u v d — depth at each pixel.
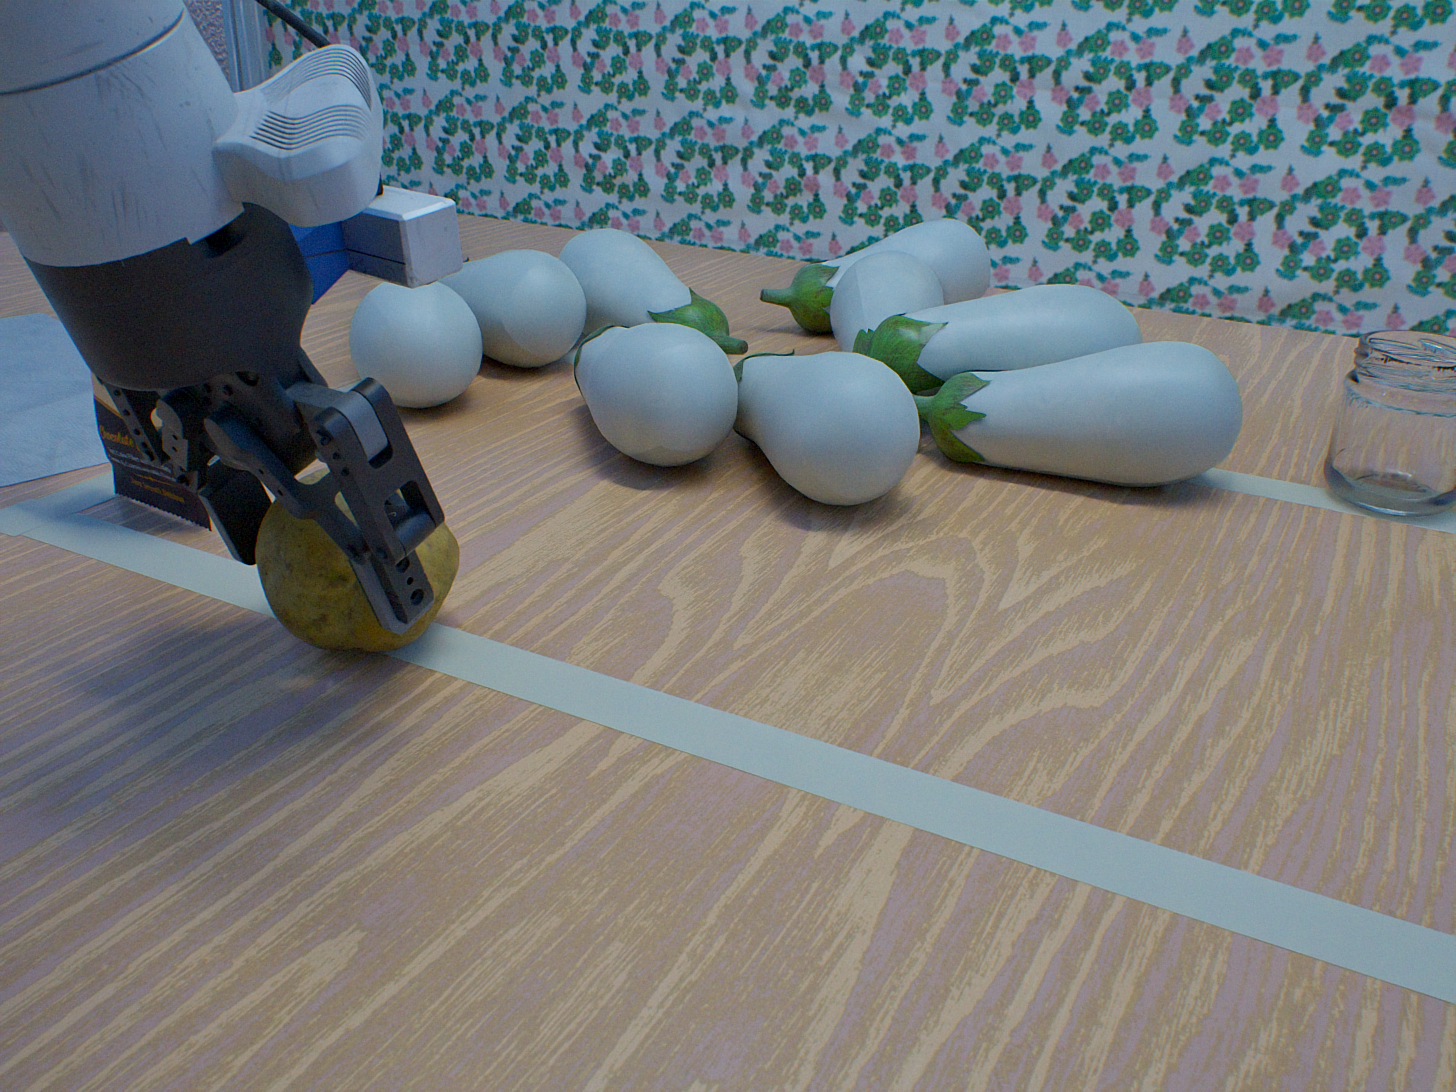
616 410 0.666
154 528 0.616
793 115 1.139
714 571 0.590
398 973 0.355
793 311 0.947
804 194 1.160
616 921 0.376
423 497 0.433
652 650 0.522
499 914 0.378
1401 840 0.421
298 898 0.382
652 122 1.206
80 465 0.684
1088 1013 0.348
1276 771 0.455
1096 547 0.624
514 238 1.243
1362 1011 0.351
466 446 0.727
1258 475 0.718
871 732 0.471
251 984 0.350
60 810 0.417
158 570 0.575
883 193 1.125
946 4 1.045
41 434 0.725
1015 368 0.729
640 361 0.658
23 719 0.464
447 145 1.325
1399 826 0.428
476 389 0.820
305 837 0.408
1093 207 1.047
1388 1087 0.328
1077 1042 0.339
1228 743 0.471
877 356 0.734
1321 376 0.894
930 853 0.409
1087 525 0.648
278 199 0.366
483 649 0.519
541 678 0.499
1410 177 0.935
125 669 0.498
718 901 0.385
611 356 0.674
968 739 0.469
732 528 0.634
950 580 0.587
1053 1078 0.328
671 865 0.400
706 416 0.661
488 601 0.557
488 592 0.565
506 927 0.373
